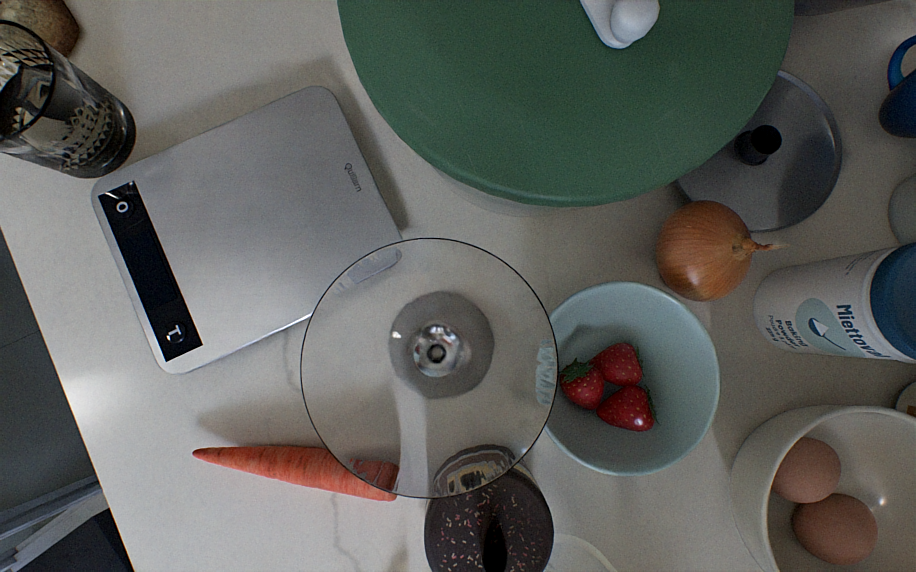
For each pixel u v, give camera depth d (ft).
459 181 0.714
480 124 0.663
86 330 1.099
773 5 0.694
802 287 0.965
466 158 0.673
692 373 0.949
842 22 1.194
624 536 1.065
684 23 0.668
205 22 1.177
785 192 1.122
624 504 1.072
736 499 0.928
